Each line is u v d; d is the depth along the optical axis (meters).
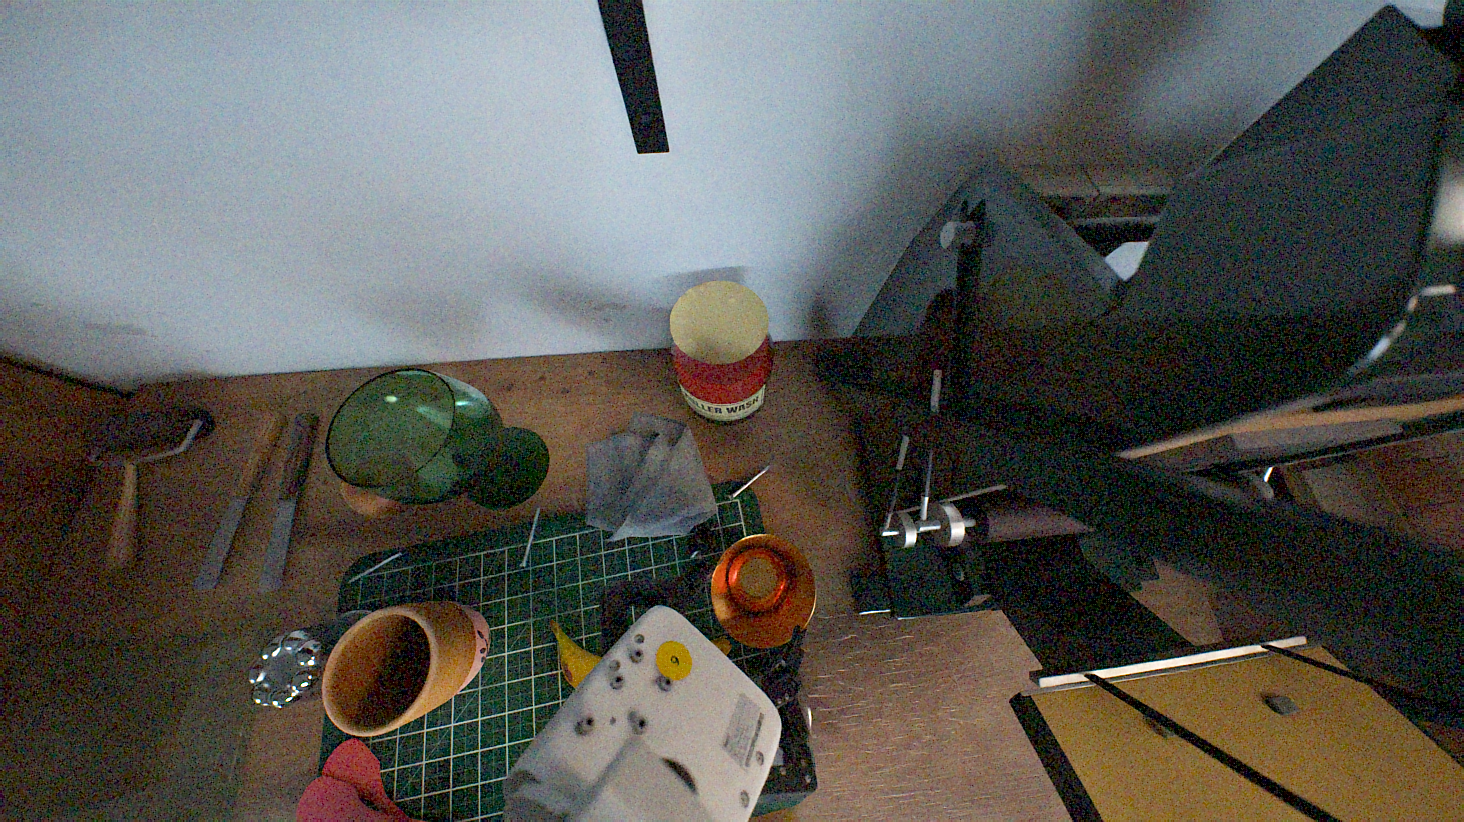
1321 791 0.163
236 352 0.397
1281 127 0.141
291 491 0.377
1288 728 0.185
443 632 0.277
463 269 0.318
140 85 0.176
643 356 0.456
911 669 0.341
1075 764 0.181
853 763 0.315
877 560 0.376
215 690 0.323
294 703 0.269
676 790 0.081
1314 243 0.079
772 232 0.309
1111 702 0.202
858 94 0.216
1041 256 0.155
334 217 0.260
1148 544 0.094
